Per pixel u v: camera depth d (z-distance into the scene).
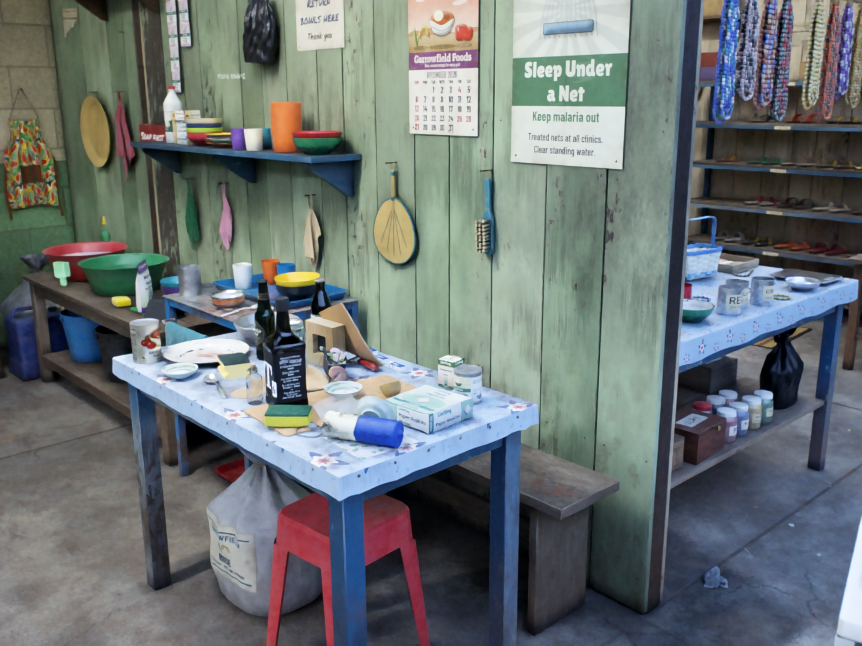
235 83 3.641
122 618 2.502
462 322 2.854
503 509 2.136
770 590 2.624
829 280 3.189
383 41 2.902
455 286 2.849
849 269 5.807
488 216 2.654
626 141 2.260
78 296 3.971
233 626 2.462
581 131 2.355
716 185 6.419
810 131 5.840
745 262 3.452
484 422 1.982
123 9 4.306
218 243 3.999
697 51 2.155
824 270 5.932
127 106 4.466
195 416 2.141
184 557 2.832
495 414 2.029
